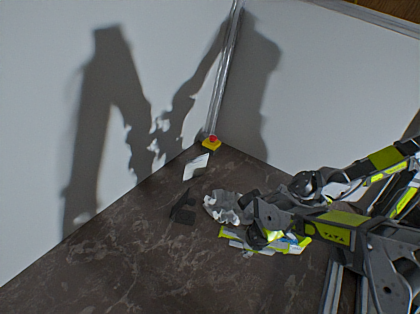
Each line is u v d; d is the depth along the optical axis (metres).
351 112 0.930
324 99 0.964
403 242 0.271
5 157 0.423
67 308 0.525
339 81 0.904
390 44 0.757
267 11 0.921
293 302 0.658
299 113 1.043
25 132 0.443
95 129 0.621
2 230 0.473
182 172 1.046
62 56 0.445
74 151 0.586
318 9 0.827
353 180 0.585
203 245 0.773
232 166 1.151
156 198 0.897
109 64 0.564
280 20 0.913
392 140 0.887
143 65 0.672
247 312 0.615
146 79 0.712
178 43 0.764
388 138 0.892
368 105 0.884
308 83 0.970
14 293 0.517
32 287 0.540
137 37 0.601
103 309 0.547
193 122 1.131
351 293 0.704
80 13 0.432
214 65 1.057
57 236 0.646
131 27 0.566
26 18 0.351
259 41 0.993
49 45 0.409
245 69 1.078
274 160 1.202
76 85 0.508
